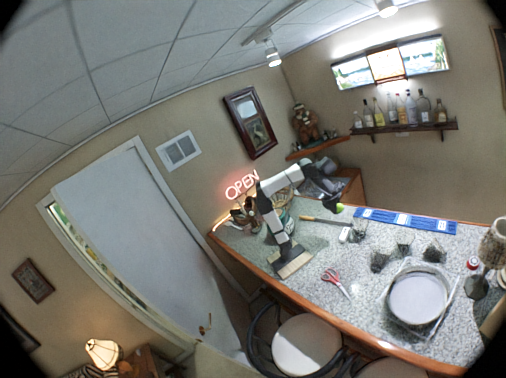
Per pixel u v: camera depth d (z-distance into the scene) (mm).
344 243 921
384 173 1768
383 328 472
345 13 919
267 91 1906
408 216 828
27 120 350
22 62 173
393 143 1536
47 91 332
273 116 1968
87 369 749
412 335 387
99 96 625
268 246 1164
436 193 1384
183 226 1467
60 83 353
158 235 1060
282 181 802
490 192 906
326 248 950
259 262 1071
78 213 557
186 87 1398
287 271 910
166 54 644
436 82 977
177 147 1428
